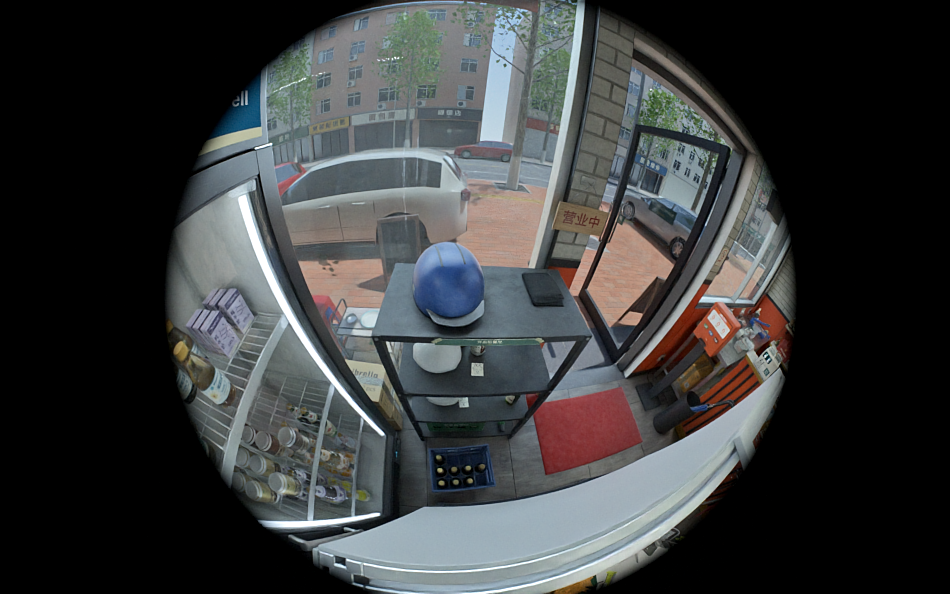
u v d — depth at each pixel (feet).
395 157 7.863
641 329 5.545
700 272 3.669
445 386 2.848
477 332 2.048
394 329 1.961
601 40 1.034
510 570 0.264
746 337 3.958
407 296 2.308
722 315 3.239
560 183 2.376
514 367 3.184
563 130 2.013
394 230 7.322
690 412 3.715
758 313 4.877
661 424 4.579
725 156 2.102
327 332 1.751
